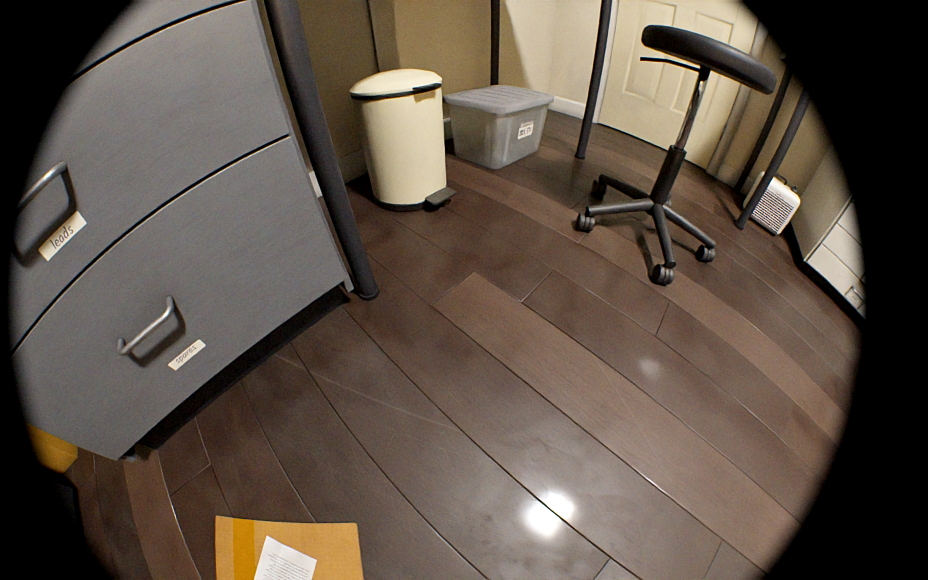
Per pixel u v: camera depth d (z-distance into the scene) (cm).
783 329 45.8
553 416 43.4
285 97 65.2
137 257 22.3
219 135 23.0
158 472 36.5
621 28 90.4
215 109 21.0
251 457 40.7
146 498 32.4
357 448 42.2
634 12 79.0
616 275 61.9
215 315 34.6
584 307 56.8
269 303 41.0
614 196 84.6
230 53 18.3
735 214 80.3
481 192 86.9
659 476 34.0
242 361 48.7
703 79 34.8
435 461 40.5
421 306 59.8
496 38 91.2
